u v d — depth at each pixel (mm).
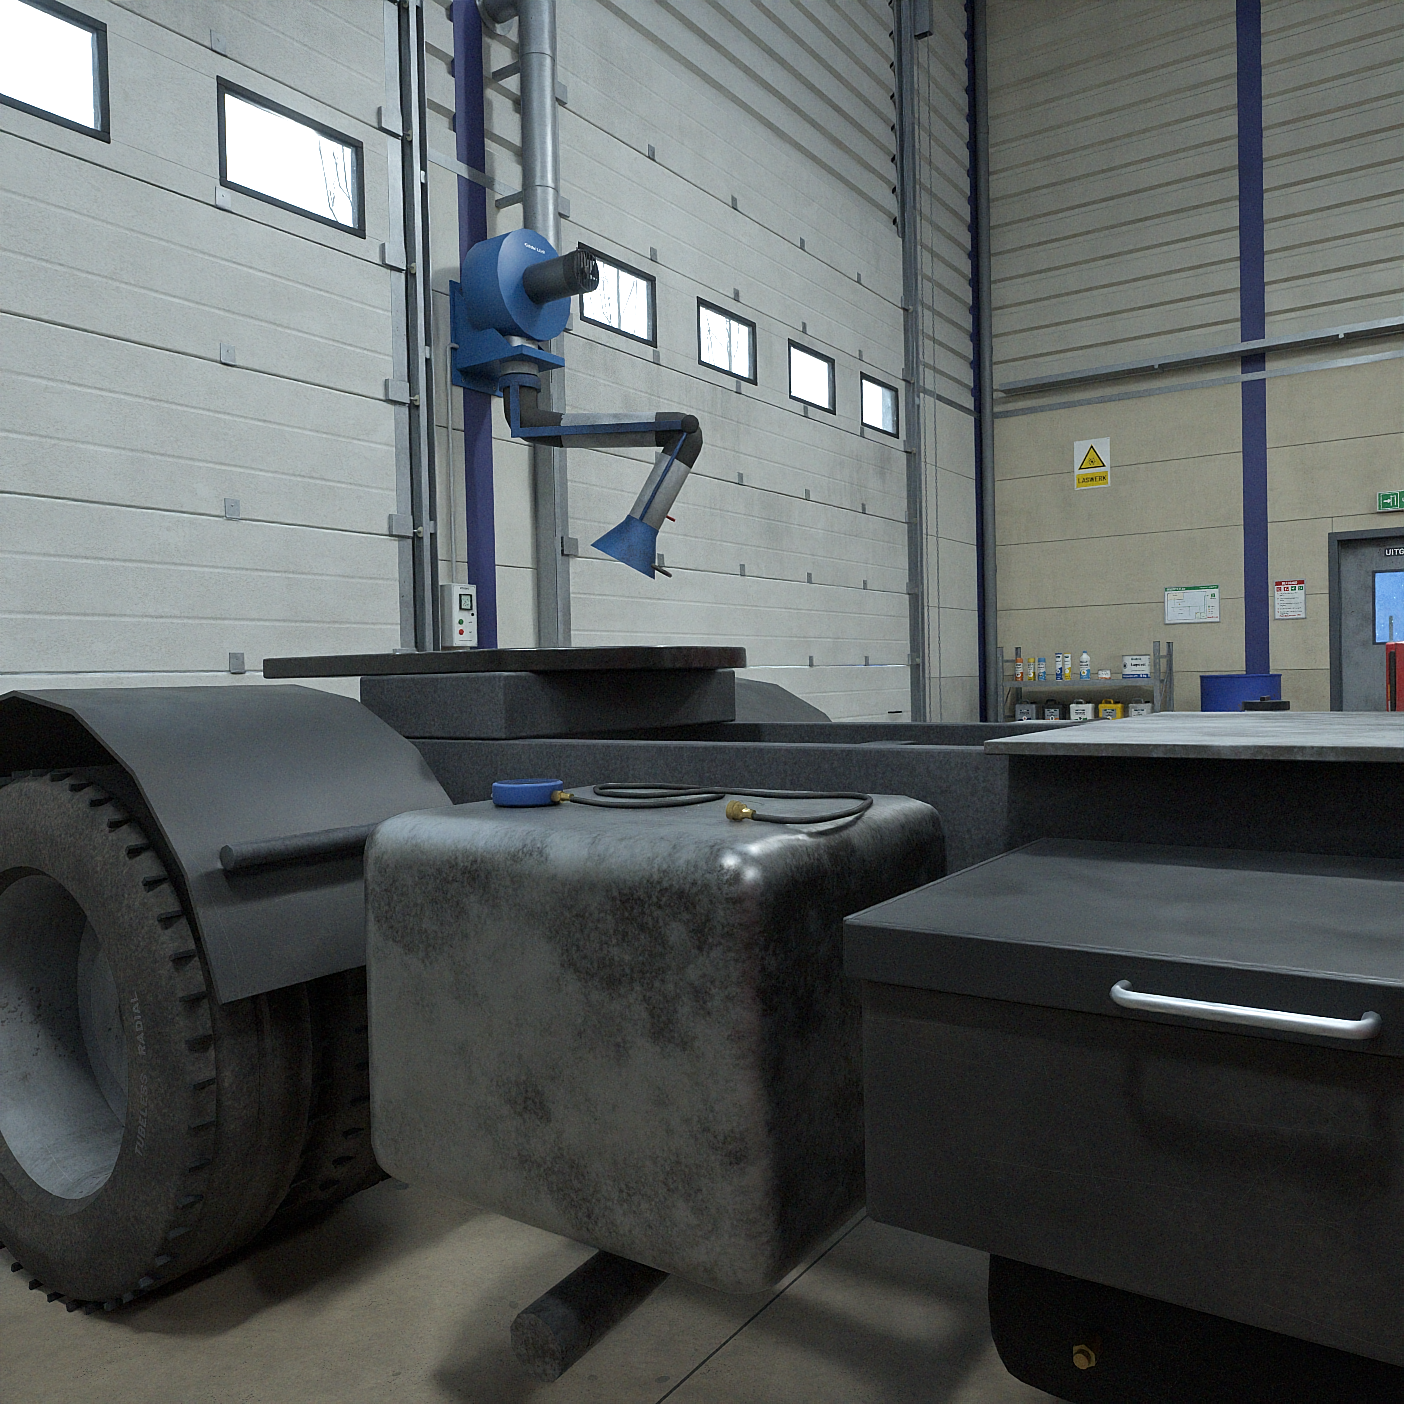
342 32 4624
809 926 1317
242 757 1978
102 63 3811
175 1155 1813
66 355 3712
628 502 6141
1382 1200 876
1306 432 9124
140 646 3908
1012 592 10517
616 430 5009
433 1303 2030
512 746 2313
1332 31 8947
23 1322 1999
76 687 3729
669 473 5010
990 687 10511
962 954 1048
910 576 9141
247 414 4253
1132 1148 981
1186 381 9621
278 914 1819
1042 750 1589
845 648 8206
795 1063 1287
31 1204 2072
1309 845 1503
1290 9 9107
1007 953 1023
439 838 1505
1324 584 9082
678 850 1295
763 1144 1249
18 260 3593
